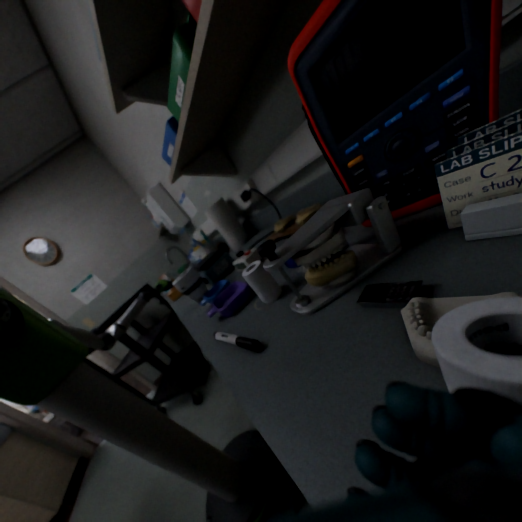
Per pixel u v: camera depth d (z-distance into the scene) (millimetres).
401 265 235
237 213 968
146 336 2041
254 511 808
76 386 573
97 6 408
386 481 71
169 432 726
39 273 1928
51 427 2248
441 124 219
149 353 1551
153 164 1300
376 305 211
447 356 85
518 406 53
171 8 520
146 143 1157
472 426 54
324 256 253
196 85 378
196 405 1722
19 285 1884
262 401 224
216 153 748
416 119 225
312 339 242
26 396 485
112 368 4008
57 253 1923
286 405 201
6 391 455
